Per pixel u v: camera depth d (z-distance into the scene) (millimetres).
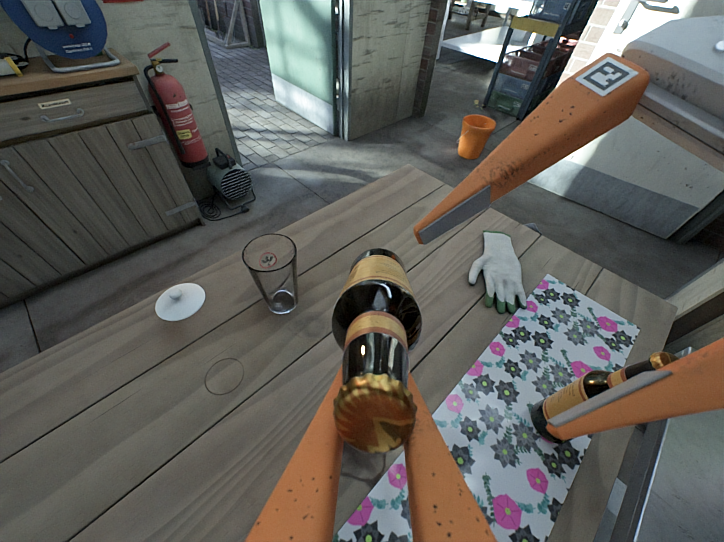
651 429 544
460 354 548
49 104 1079
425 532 91
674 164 1715
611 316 619
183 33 1436
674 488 455
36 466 410
